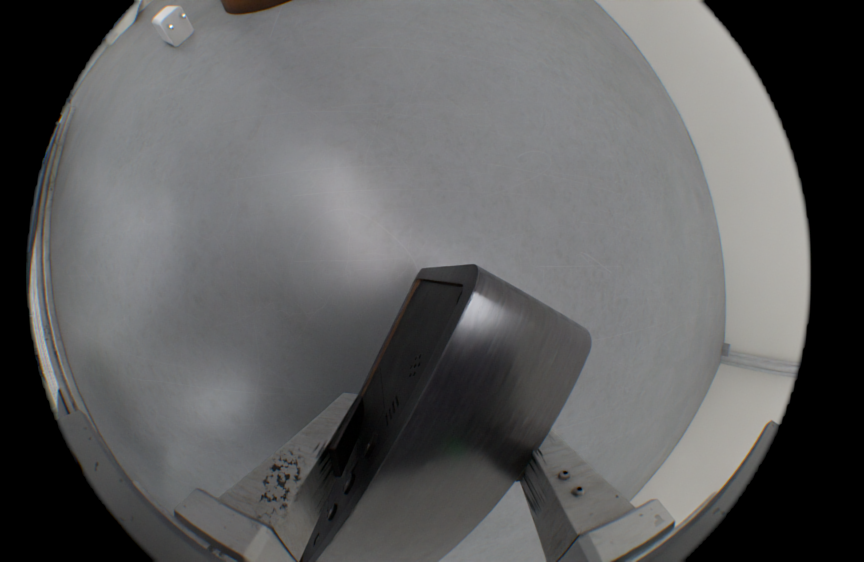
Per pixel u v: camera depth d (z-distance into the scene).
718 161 0.161
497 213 0.126
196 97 0.093
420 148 0.119
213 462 0.095
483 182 0.125
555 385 0.053
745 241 0.153
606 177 0.143
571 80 0.141
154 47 0.071
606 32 0.163
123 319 0.084
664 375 0.164
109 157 0.075
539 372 0.052
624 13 0.147
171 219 0.094
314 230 0.110
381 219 0.115
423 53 0.119
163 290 0.093
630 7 0.127
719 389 0.191
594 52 0.151
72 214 0.061
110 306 0.081
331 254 0.111
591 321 0.139
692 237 0.176
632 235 0.148
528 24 0.136
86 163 0.063
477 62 0.126
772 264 0.095
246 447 0.101
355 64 0.112
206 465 0.093
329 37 0.108
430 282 0.092
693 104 0.154
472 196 0.124
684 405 0.186
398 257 0.117
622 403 0.150
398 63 0.116
